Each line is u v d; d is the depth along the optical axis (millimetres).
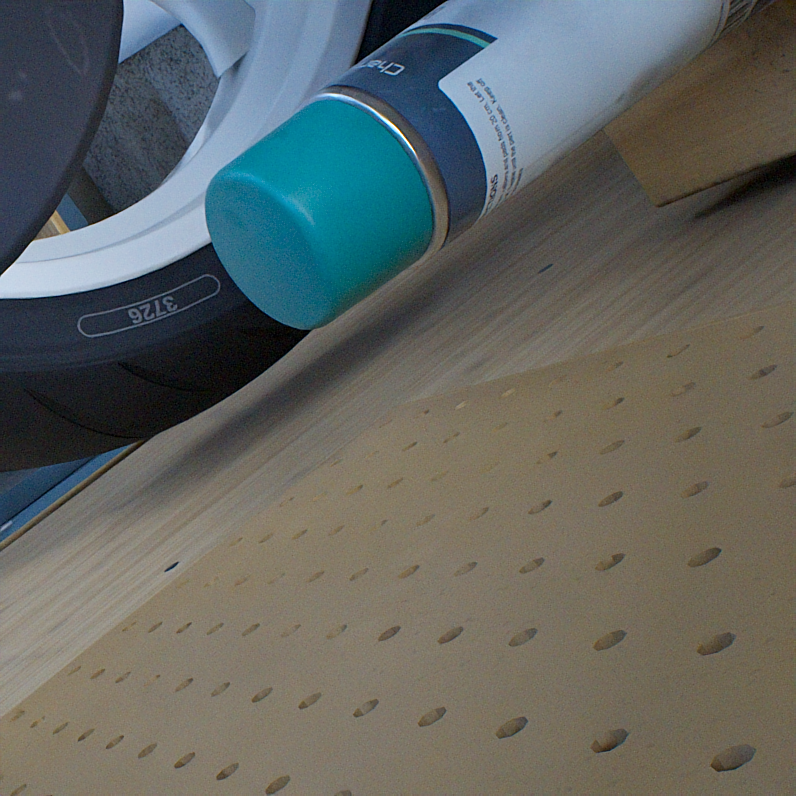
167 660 434
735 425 320
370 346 854
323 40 820
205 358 776
